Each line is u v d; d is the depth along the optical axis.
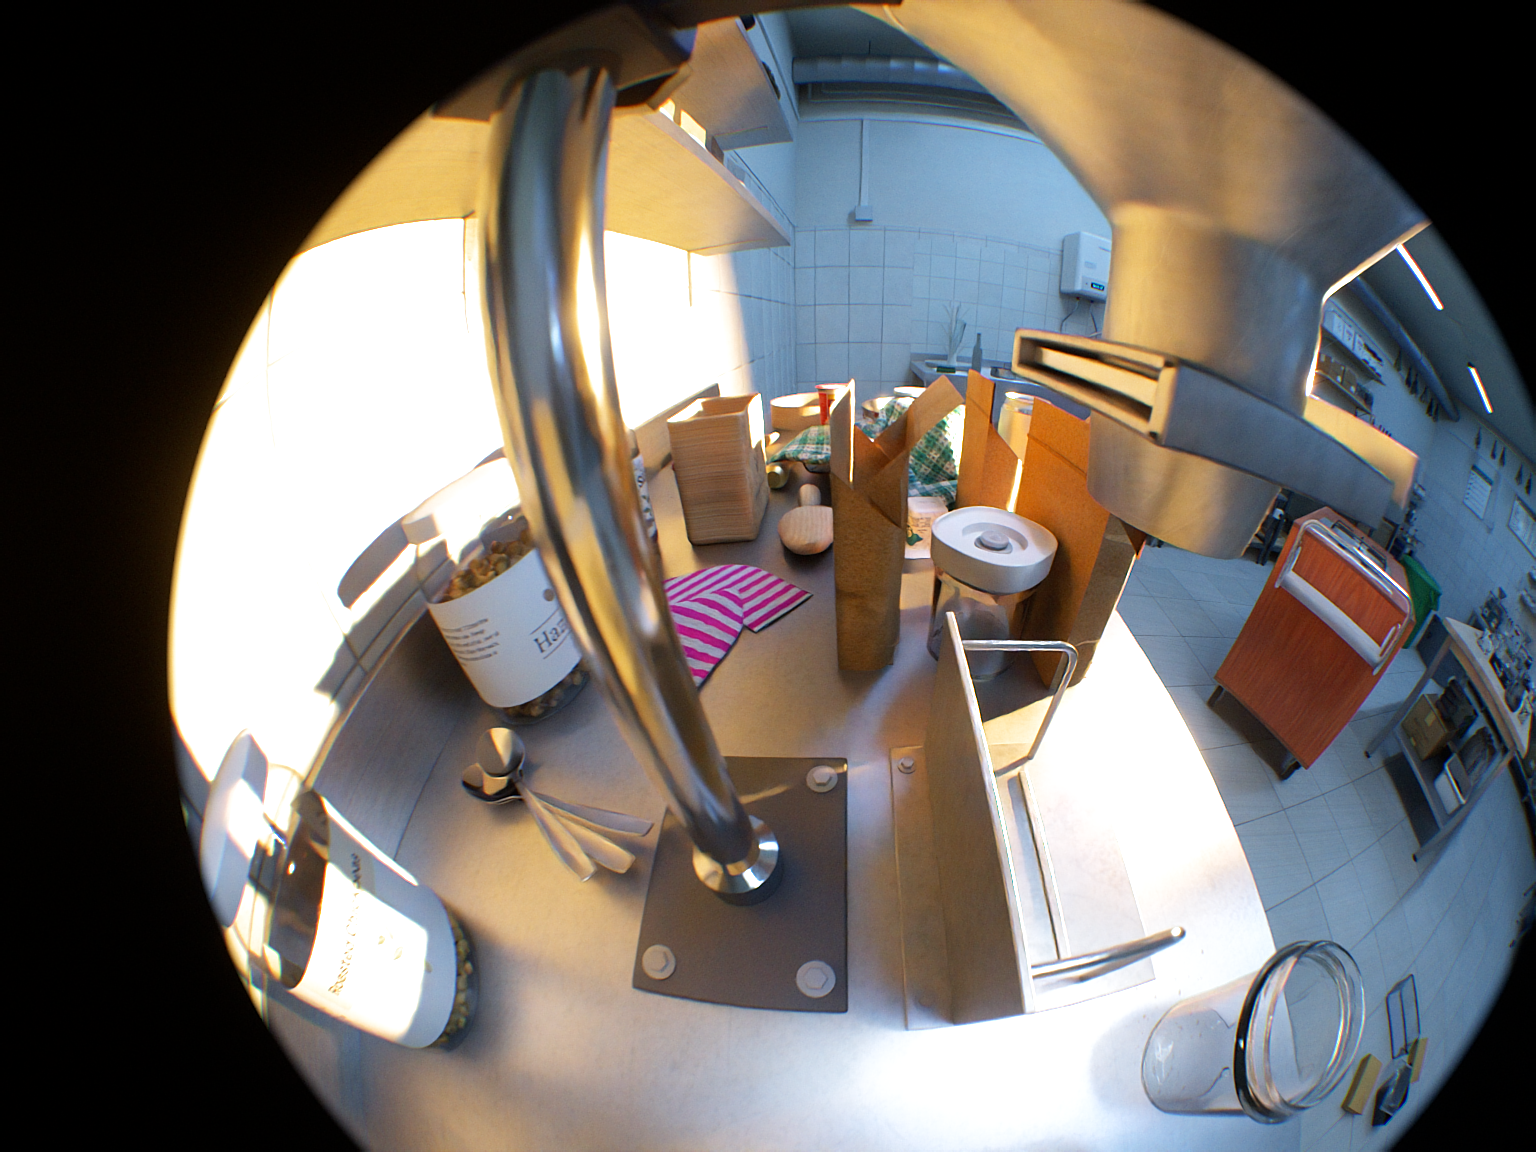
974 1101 0.132
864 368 2.371
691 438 0.398
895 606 0.310
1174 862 0.218
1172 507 0.068
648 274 0.519
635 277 0.483
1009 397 0.467
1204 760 1.317
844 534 0.262
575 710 0.298
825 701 0.315
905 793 0.257
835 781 0.257
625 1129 0.102
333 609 0.139
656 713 0.110
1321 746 0.990
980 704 0.316
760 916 0.196
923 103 1.036
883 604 0.299
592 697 0.309
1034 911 0.202
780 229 0.602
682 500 0.444
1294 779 1.207
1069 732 0.297
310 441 0.079
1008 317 2.117
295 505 0.082
